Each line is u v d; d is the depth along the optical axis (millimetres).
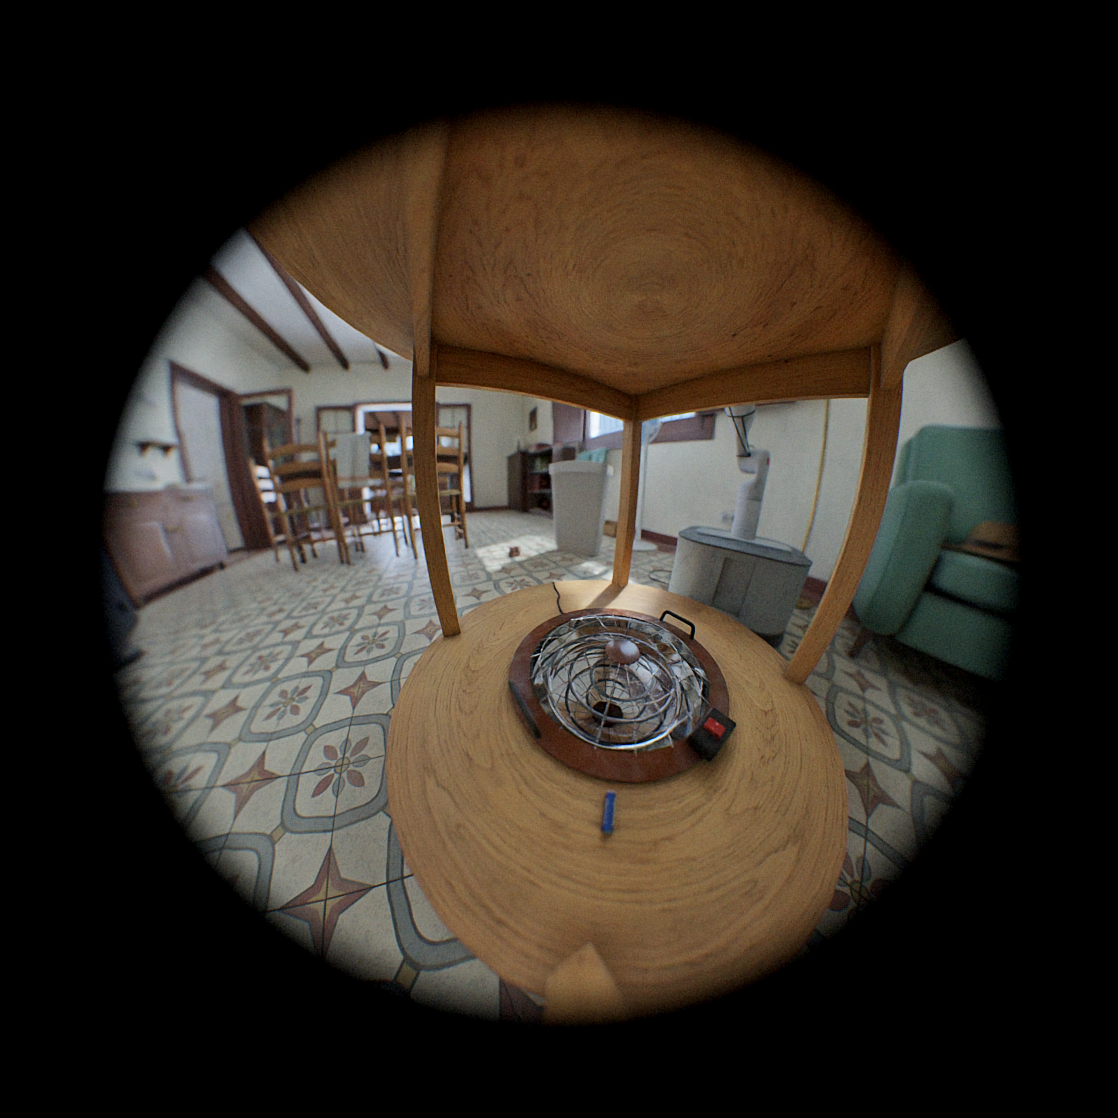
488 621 503
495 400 3579
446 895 76
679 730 276
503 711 282
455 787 172
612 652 358
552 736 242
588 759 212
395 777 166
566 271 149
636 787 180
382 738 290
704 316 186
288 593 736
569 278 159
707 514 1450
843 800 92
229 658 308
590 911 75
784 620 487
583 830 141
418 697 283
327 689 352
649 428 1379
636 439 550
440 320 210
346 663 441
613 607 577
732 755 193
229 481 1189
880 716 214
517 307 207
